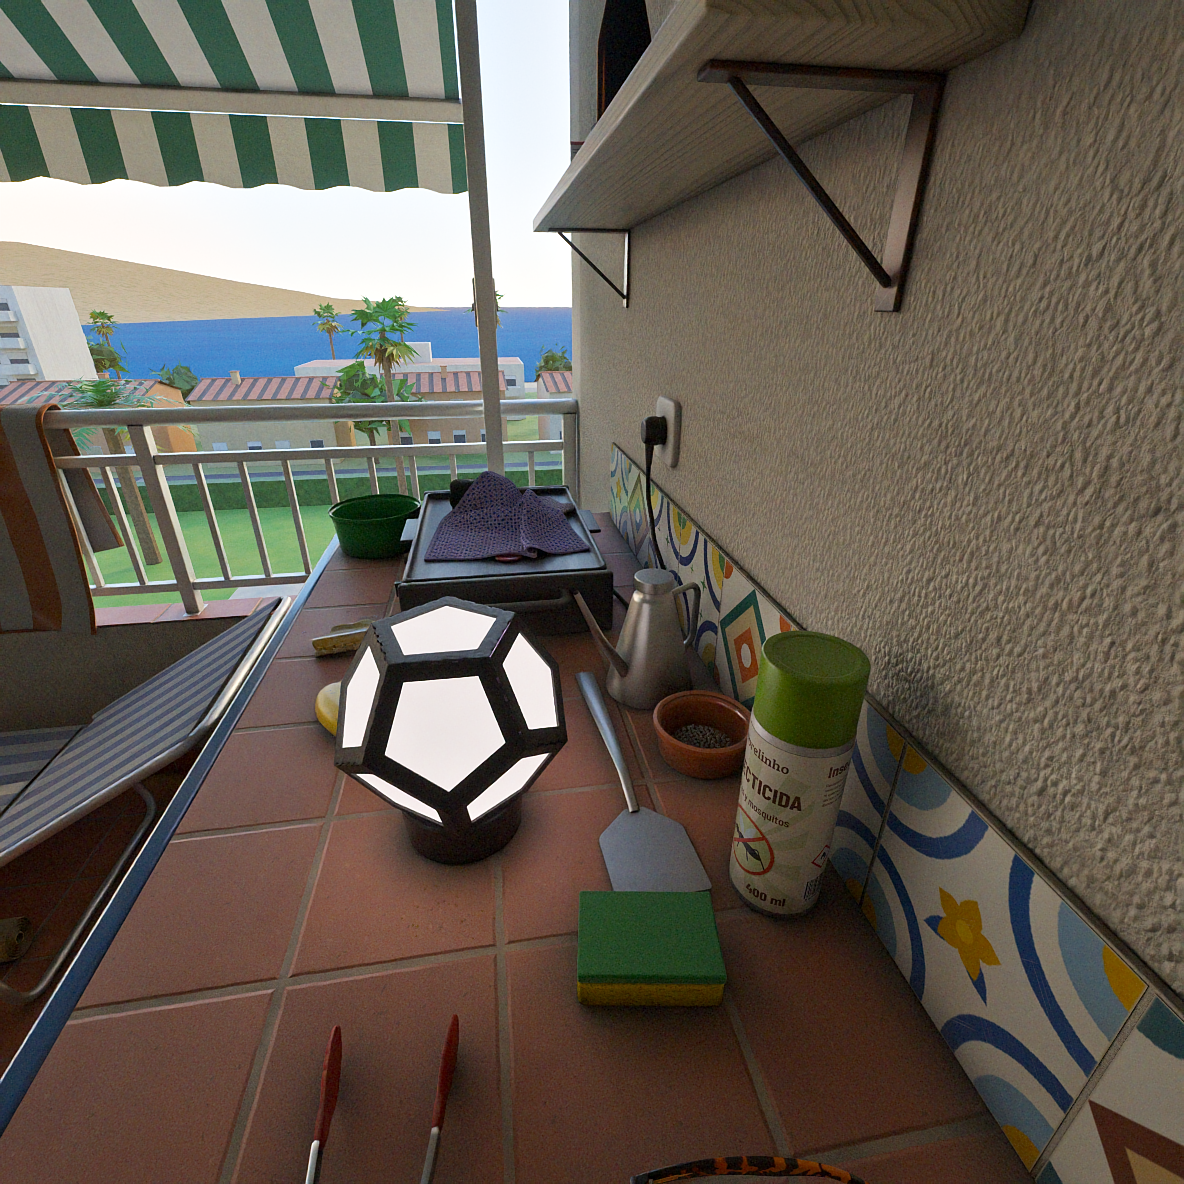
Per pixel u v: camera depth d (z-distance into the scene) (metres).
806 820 0.388
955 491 0.330
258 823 0.512
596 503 1.444
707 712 0.615
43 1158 0.311
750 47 0.282
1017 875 0.298
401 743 0.392
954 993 0.347
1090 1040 0.265
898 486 0.376
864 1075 0.344
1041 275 0.271
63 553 1.543
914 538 0.365
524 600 0.772
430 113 1.931
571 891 0.452
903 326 0.361
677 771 0.568
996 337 0.297
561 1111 0.329
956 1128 0.322
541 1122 0.324
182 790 0.546
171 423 1.477
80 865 1.531
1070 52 0.251
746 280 0.565
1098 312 0.247
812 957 0.406
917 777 0.366
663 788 0.548
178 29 1.646
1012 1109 0.311
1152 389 0.229
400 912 0.436
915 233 0.346
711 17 0.253
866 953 0.409
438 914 0.435
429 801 0.393
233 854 0.483
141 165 1.885
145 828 1.620
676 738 0.602
